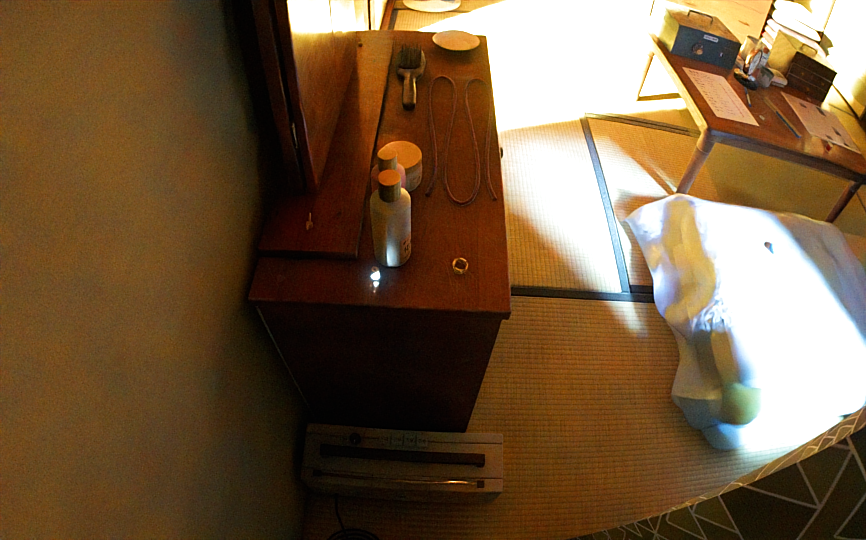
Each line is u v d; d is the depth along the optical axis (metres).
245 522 0.691
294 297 0.689
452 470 1.002
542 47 2.226
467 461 0.981
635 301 1.431
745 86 1.496
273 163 0.795
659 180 1.728
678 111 2.009
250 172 0.691
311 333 0.782
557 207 1.622
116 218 0.360
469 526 1.085
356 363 0.868
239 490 0.676
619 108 1.969
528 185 1.672
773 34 2.398
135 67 0.345
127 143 0.360
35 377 0.255
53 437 0.270
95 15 0.264
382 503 1.112
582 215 1.607
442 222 0.766
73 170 0.288
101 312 0.346
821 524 0.089
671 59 1.530
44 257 0.265
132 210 0.385
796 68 1.498
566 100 1.970
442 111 0.919
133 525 0.370
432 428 1.167
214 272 0.591
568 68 2.125
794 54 1.450
